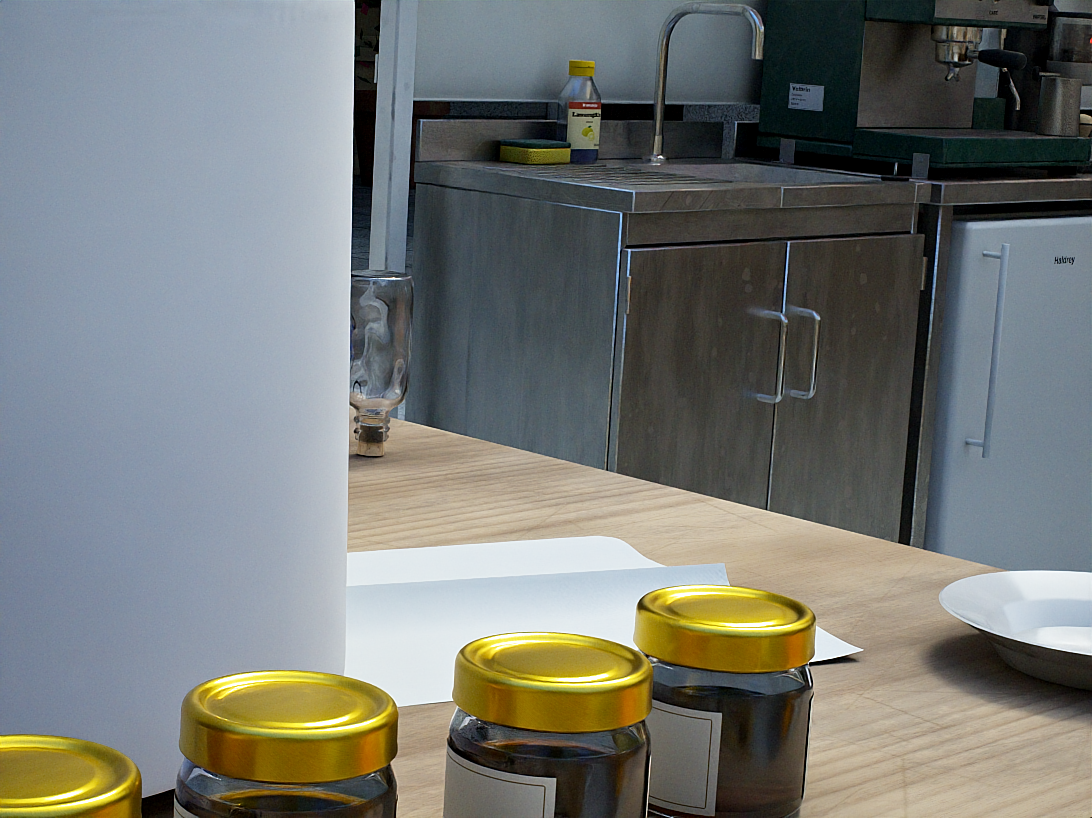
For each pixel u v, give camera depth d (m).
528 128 3.526
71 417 0.672
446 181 3.343
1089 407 4.006
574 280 3.183
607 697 0.669
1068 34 4.442
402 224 3.338
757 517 1.207
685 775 0.745
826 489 3.509
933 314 3.653
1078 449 4.003
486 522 1.159
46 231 0.657
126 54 0.664
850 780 0.803
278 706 0.632
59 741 0.593
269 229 0.721
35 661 0.680
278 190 0.723
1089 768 0.831
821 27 3.772
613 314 3.138
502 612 0.979
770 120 3.860
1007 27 3.780
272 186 0.719
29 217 0.654
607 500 1.227
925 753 0.837
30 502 0.670
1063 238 3.861
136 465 0.689
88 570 0.684
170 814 0.732
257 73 0.705
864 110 3.754
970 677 0.937
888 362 3.568
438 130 3.396
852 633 0.993
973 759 0.834
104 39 0.658
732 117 8.508
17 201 0.651
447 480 1.253
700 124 3.803
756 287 3.313
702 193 3.193
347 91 0.776
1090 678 0.920
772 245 3.323
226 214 0.702
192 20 0.679
